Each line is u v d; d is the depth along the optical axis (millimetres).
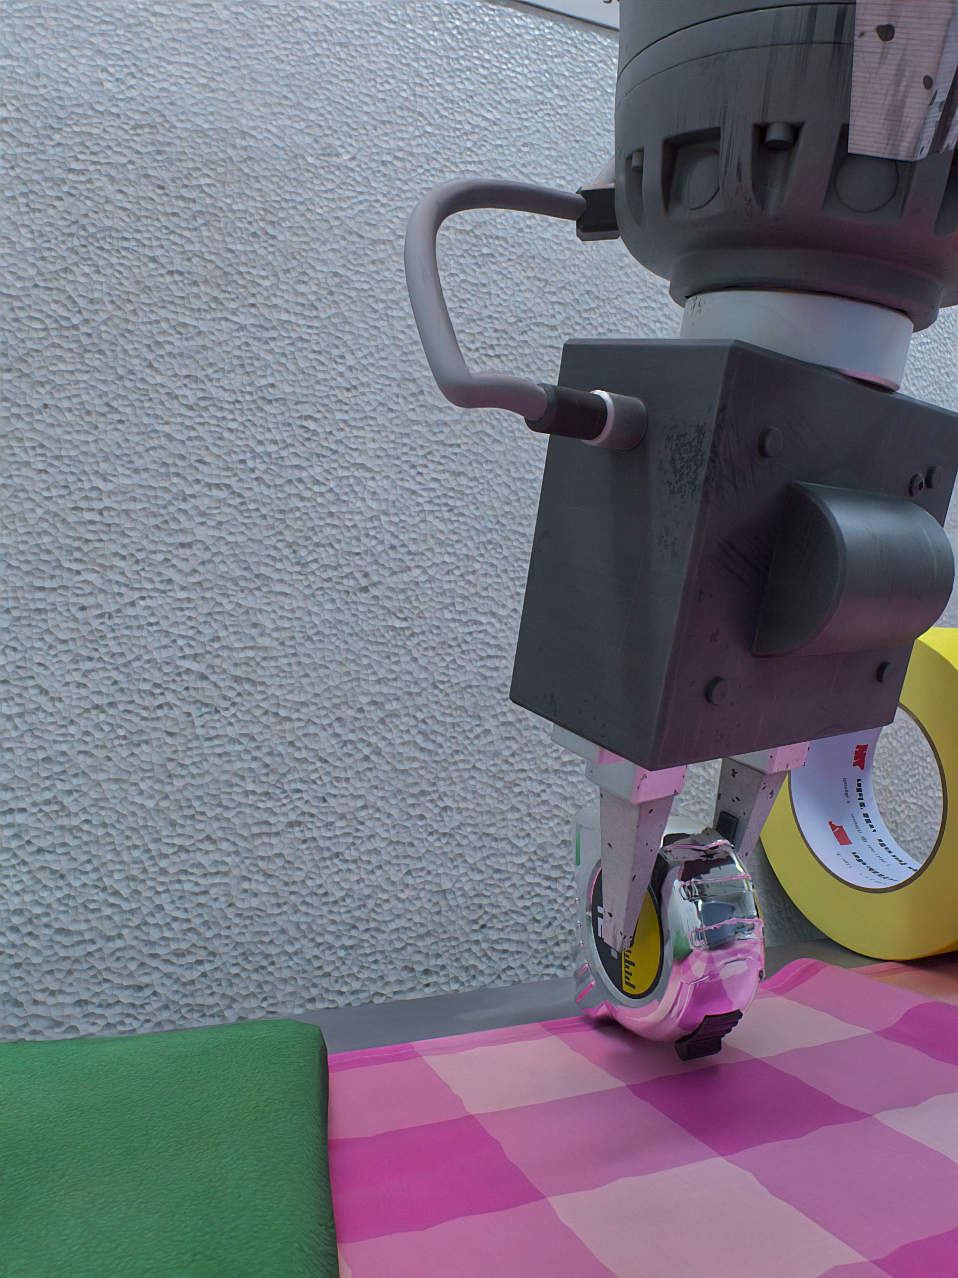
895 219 161
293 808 321
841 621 178
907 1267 136
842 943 340
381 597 342
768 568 184
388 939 328
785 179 164
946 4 65
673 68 170
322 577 335
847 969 291
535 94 396
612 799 216
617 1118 197
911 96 71
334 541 338
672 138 175
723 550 173
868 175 158
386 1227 155
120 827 299
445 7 384
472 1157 181
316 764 326
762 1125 190
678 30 168
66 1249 129
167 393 322
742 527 175
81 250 316
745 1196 161
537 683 205
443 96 379
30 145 314
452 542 356
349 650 335
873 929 326
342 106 361
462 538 357
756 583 183
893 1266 136
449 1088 218
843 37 149
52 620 299
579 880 266
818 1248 143
